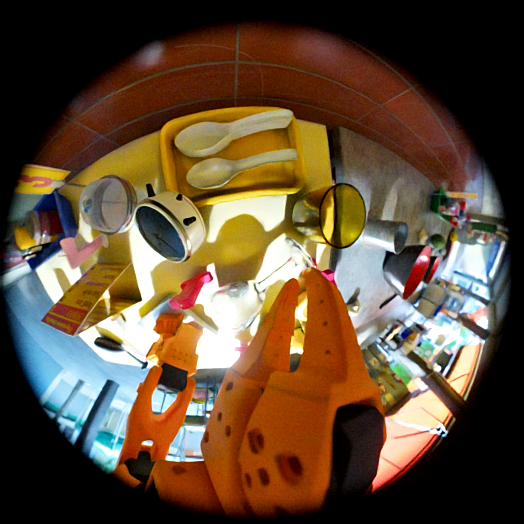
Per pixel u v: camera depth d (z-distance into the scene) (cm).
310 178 16.4
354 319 34.8
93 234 13.1
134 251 16.3
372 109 7.9
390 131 10.8
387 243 16.8
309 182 16.7
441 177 15.6
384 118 8.5
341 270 24.7
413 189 19.0
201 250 18.5
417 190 19.2
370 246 23.7
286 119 8.1
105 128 6.1
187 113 10.7
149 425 5.4
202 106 10.1
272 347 5.6
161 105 7.5
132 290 18.9
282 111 7.8
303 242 20.7
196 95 7.8
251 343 6.4
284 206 17.8
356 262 24.7
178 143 9.9
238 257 20.0
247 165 12.6
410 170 16.6
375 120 9.9
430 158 11.5
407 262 18.6
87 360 126.9
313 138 13.6
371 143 13.9
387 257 26.3
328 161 15.4
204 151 10.8
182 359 12.6
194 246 12.9
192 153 10.7
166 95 6.3
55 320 5.2
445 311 221.2
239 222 17.8
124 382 172.5
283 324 6.4
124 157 10.1
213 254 19.1
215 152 11.8
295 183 14.9
